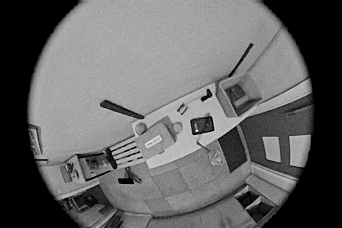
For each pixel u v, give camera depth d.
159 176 1.047
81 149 0.440
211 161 0.153
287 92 0.183
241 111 0.365
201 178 0.960
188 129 0.443
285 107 0.240
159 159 0.430
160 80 0.259
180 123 0.455
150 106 0.406
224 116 0.427
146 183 1.040
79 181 0.378
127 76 0.180
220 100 0.414
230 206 0.516
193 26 0.114
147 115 0.490
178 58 0.199
